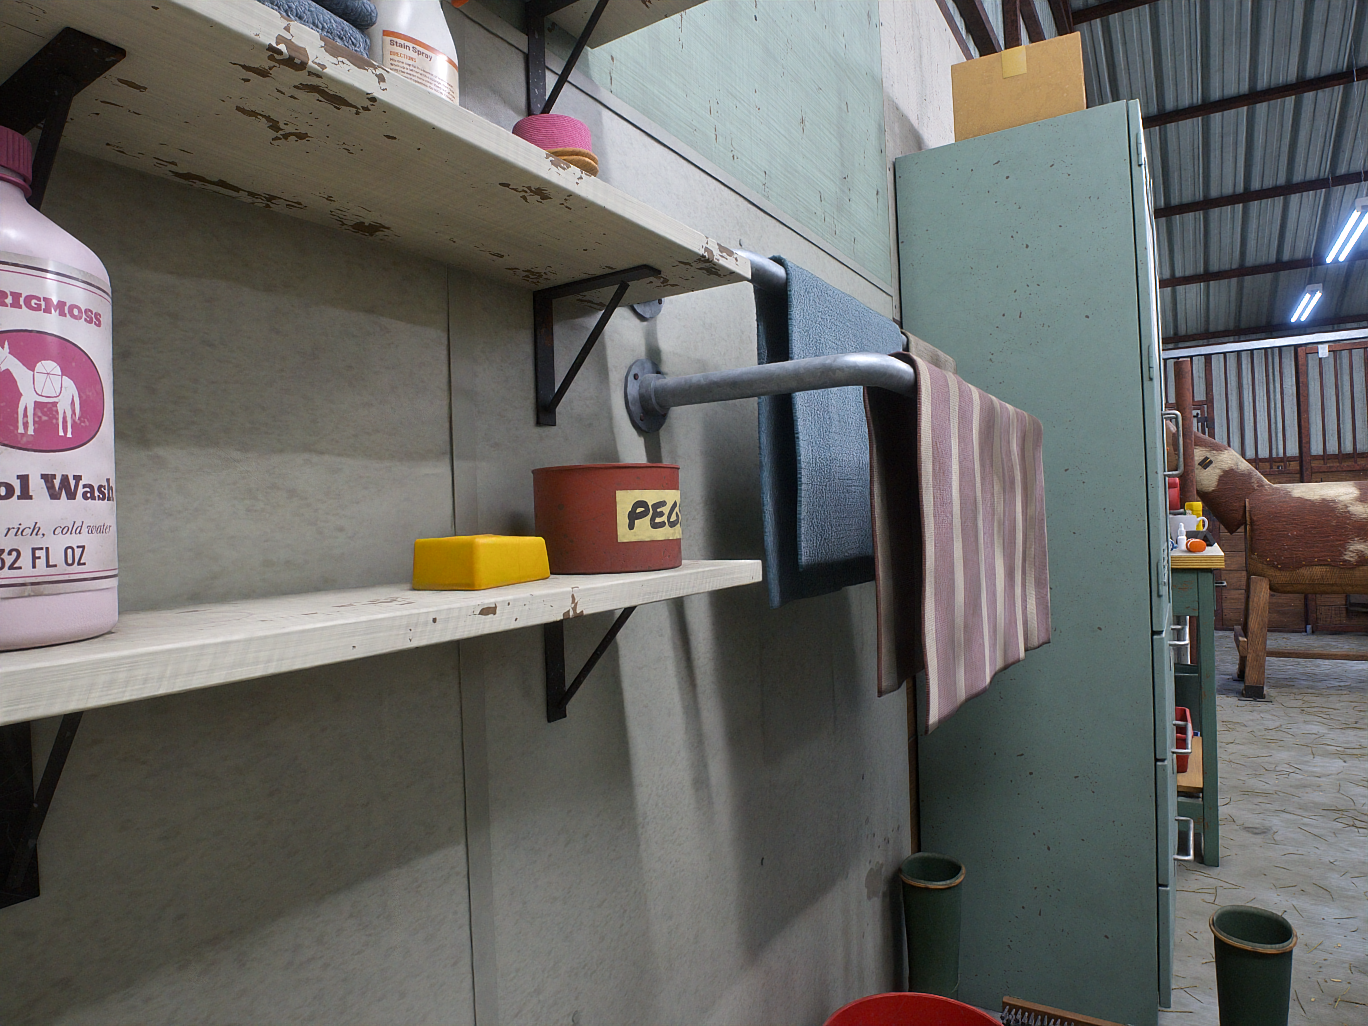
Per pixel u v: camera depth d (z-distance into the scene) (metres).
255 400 0.530
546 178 0.514
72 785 0.433
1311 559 4.096
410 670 0.629
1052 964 1.606
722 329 1.073
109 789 0.448
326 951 0.558
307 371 0.563
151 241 0.477
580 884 0.791
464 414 0.683
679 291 0.783
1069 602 1.585
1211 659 2.276
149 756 0.467
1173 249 7.756
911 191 1.739
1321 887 2.108
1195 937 1.907
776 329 0.972
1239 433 8.925
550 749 0.762
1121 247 1.526
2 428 0.301
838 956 1.341
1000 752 1.657
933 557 0.865
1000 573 1.157
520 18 0.768
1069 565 1.584
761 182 1.203
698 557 1.001
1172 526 2.772
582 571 0.635
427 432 0.652
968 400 1.014
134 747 0.460
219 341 0.511
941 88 2.177
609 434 0.857
